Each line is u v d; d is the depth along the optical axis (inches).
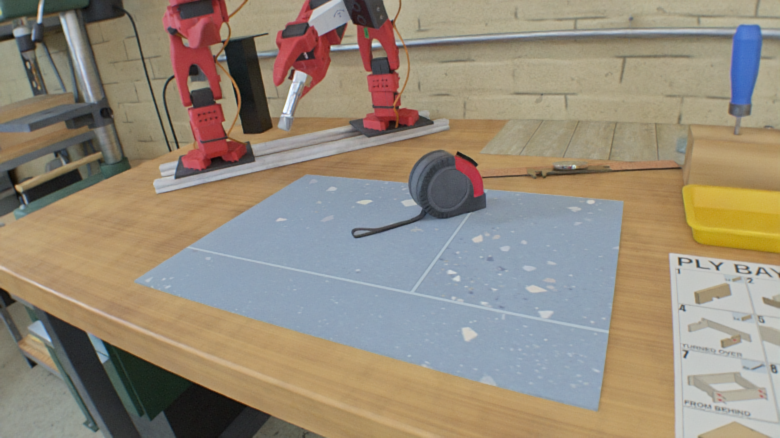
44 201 46.45
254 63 40.29
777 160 18.88
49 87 66.79
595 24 31.28
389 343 14.38
